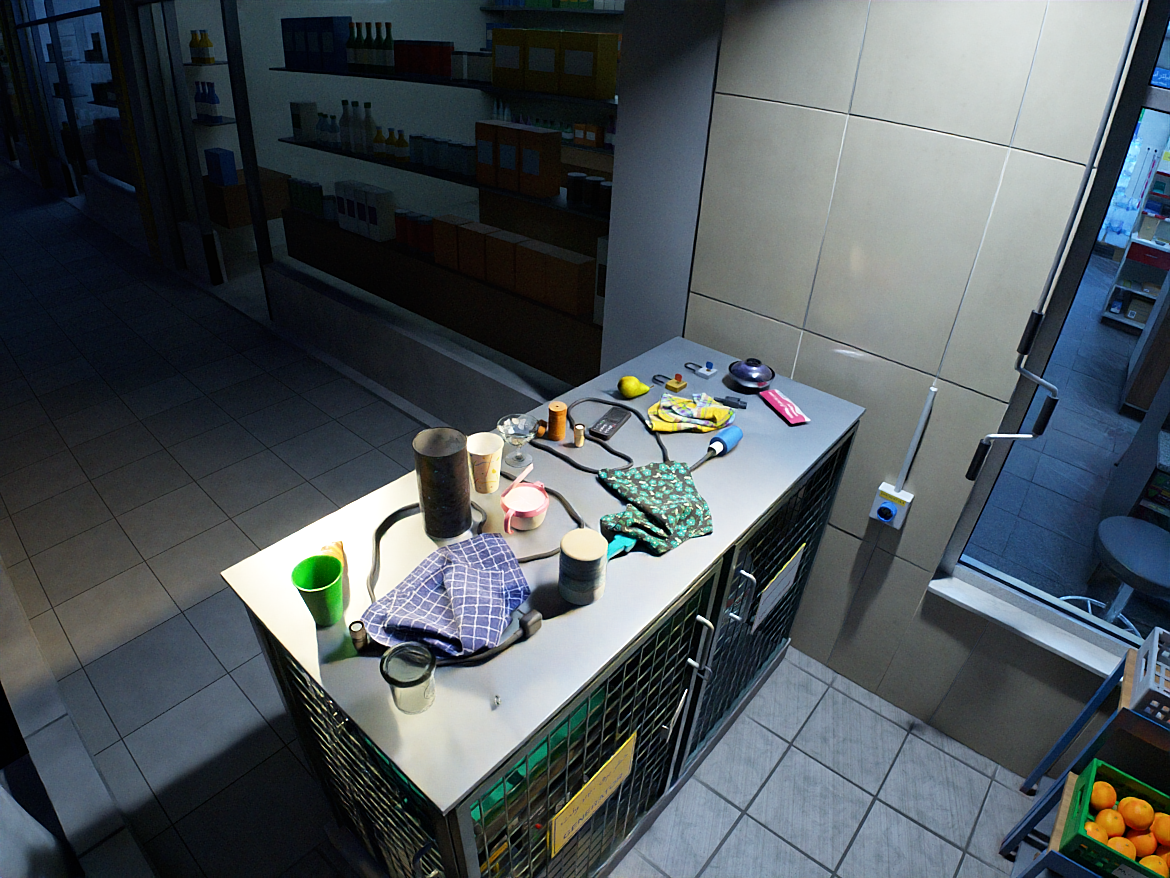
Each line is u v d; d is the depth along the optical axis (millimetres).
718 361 2025
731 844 1834
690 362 1979
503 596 1147
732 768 2043
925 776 2029
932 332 1696
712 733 1995
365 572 1204
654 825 1876
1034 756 1961
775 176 1802
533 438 1610
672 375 1928
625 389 1765
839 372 1918
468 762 908
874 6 1457
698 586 1288
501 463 1517
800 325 1940
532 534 1322
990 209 1486
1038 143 1361
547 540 1310
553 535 1324
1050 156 1357
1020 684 1906
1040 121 1340
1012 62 1326
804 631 2403
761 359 2073
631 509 1377
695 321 2177
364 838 1614
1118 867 1294
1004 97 1367
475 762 909
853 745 2125
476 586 1162
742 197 1892
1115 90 1113
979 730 2065
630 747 1368
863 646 2252
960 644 1996
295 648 1047
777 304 1961
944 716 2138
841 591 2224
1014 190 1435
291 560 1214
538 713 984
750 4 1641
